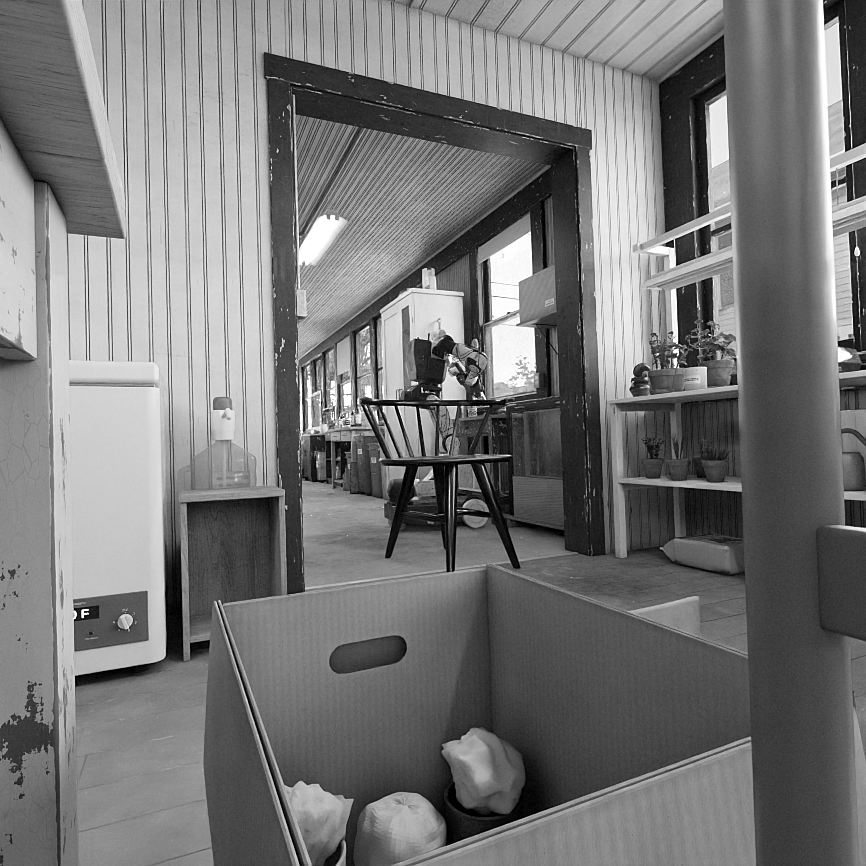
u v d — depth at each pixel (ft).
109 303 6.936
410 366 13.847
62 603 1.344
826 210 0.516
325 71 8.059
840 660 0.501
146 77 7.181
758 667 0.533
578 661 1.765
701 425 9.980
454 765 1.936
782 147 0.514
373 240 18.603
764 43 0.522
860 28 7.547
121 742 3.961
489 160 13.519
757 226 0.528
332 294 25.076
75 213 1.478
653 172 10.562
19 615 1.249
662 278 9.178
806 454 0.504
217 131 7.500
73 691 1.451
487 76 9.184
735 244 0.559
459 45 9.008
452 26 8.958
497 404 10.326
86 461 4.946
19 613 1.249
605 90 10.162
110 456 5.020
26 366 1.268
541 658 1.942
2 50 0.876
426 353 13.465
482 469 9.039
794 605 0.508
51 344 1.294
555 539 11.381
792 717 0.508
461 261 18.467
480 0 8.595
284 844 0.710
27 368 1.269
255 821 0.894
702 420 9.958
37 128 1.088
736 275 0.558
